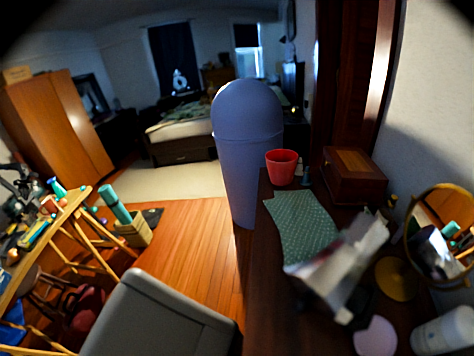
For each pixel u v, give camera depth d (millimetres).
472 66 128
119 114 2884
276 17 3269
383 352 233
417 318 264
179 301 345
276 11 3138
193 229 1566
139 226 1349
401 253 369
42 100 1269
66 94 1560
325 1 639
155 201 1936
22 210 760
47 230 628
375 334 261
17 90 905
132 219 1361
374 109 478
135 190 2176
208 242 1450
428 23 167
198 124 2072
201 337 345
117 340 240
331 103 1186
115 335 241
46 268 1395
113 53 2417
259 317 319
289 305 329
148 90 3373
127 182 2387
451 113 213
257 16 3112
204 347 340
